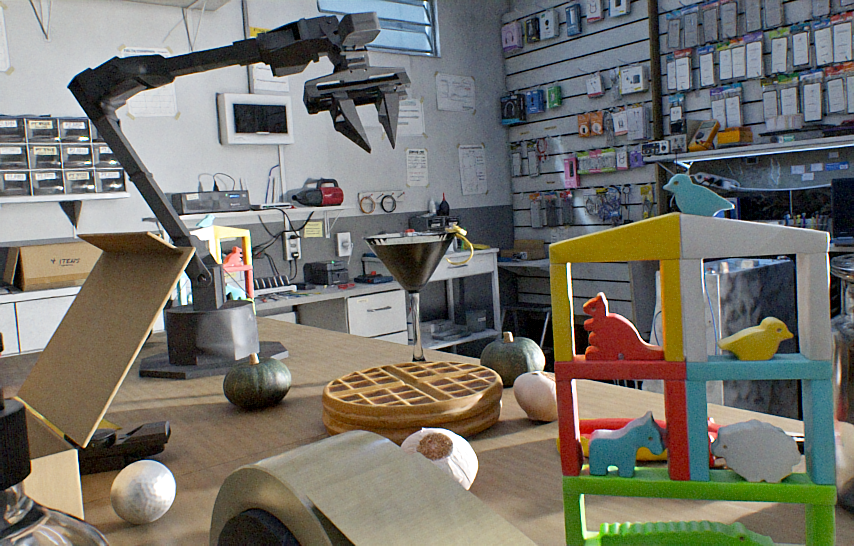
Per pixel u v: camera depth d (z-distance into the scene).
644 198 3.716
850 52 2.937
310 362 0.995
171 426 0.730
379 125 3.850
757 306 2.341
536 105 4.178
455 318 4.203
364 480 0.236
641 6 3.636
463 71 4.221
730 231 0.371
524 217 4.417
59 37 2.872
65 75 2.887
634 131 3.656
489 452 0.594
